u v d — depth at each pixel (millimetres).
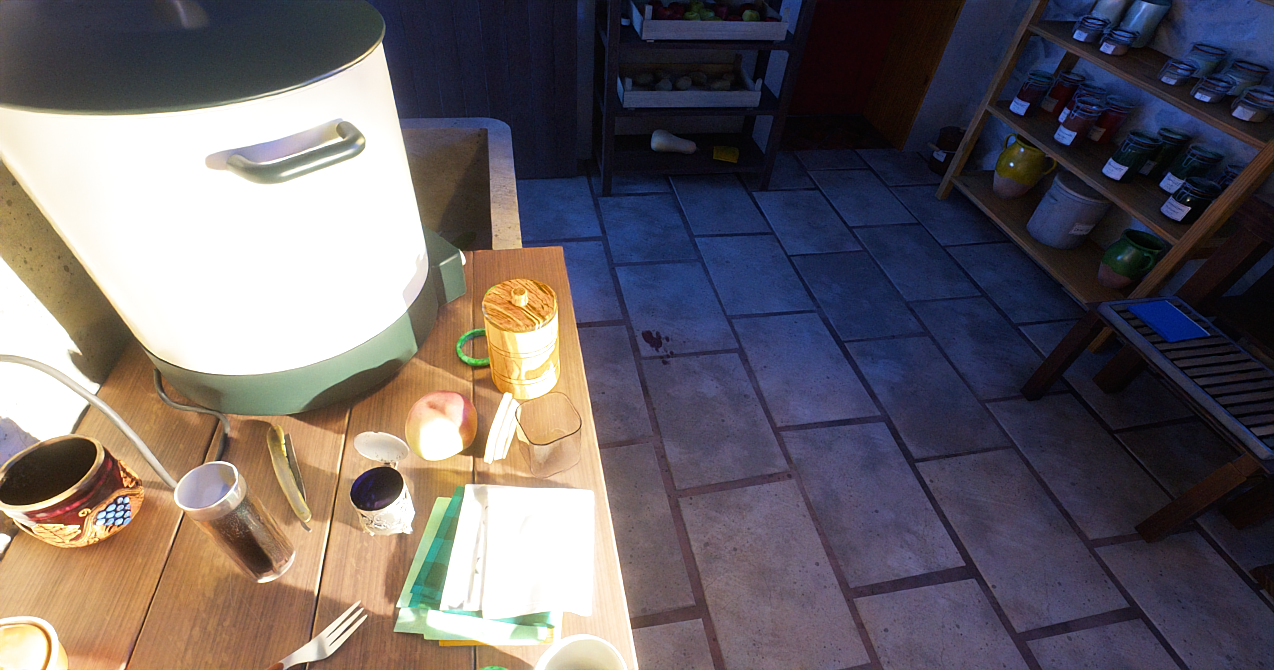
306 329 657
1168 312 1734
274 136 521
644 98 2464
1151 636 1503
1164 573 1630
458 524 649
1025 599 1541
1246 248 1663
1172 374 1586
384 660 561
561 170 2796
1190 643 1498
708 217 2696
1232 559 1682
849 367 2092
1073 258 2454
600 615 606
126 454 690
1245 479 1444
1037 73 2507
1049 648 1459
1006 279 2551
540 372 761
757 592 1496
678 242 2542
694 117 2943
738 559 1554
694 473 1729
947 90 3123
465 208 1604
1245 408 1493
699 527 1610
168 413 734
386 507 599
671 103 2503
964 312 2365
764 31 2369
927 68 3057
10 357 484
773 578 1525
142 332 645
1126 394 2109
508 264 996
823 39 3261
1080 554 1648
